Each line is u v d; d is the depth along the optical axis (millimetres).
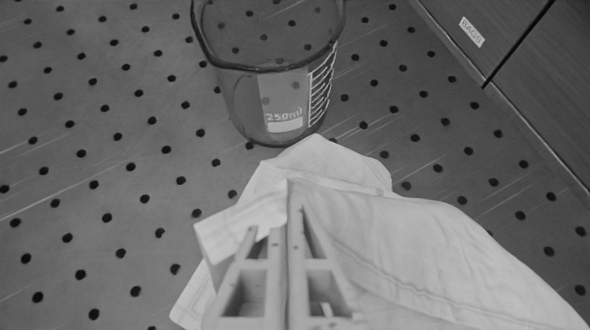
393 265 178
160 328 227
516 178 259
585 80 318
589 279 236
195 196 256
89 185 260
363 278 162
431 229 203
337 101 281
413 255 190
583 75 317
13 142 271
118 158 266
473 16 391
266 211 105
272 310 79
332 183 242
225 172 262
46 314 231
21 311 231
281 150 267
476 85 285
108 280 237
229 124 275
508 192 255
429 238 200
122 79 289
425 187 257
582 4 292
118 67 293
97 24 307
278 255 93
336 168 247
